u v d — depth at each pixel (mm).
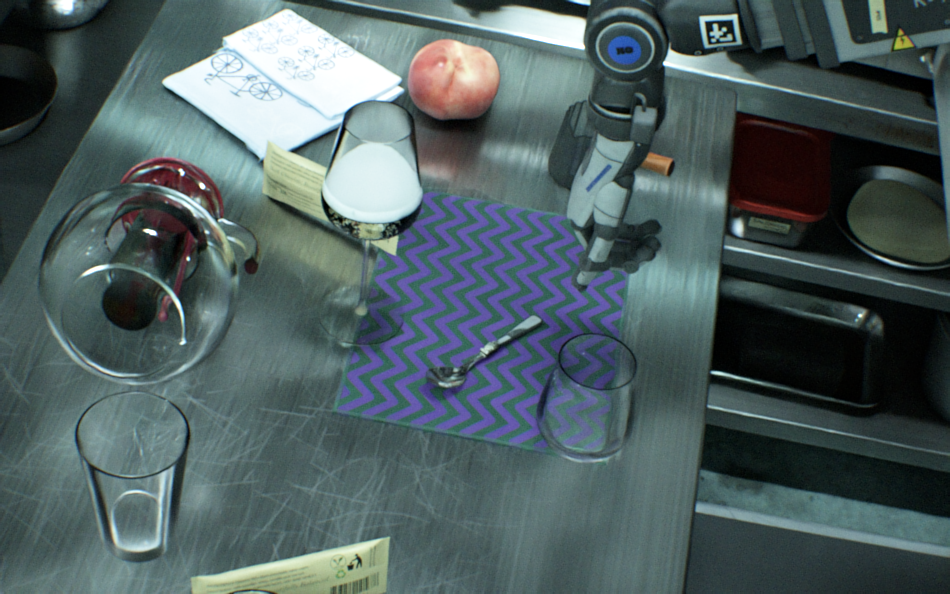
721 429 2511
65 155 2539
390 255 1648
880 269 2148
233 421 1472
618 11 1314
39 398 1464
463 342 1572
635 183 1778
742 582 1965
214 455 1441
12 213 2431
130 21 2815
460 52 1787
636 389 1556
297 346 1548
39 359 1498
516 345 1577
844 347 2448
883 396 2381
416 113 1824
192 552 1362
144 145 1735
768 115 1967
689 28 1310
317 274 1621
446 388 1526
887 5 1252
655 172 1721
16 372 1483
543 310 1615
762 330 2365
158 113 1776
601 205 1430
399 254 1650
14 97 2627
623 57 1335
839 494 2440
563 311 1617
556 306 1621
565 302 1627
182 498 1403
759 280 2538
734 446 2489
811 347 2351
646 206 1752
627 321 1622
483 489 1448
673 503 1460
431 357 1553
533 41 1959
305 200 1661
